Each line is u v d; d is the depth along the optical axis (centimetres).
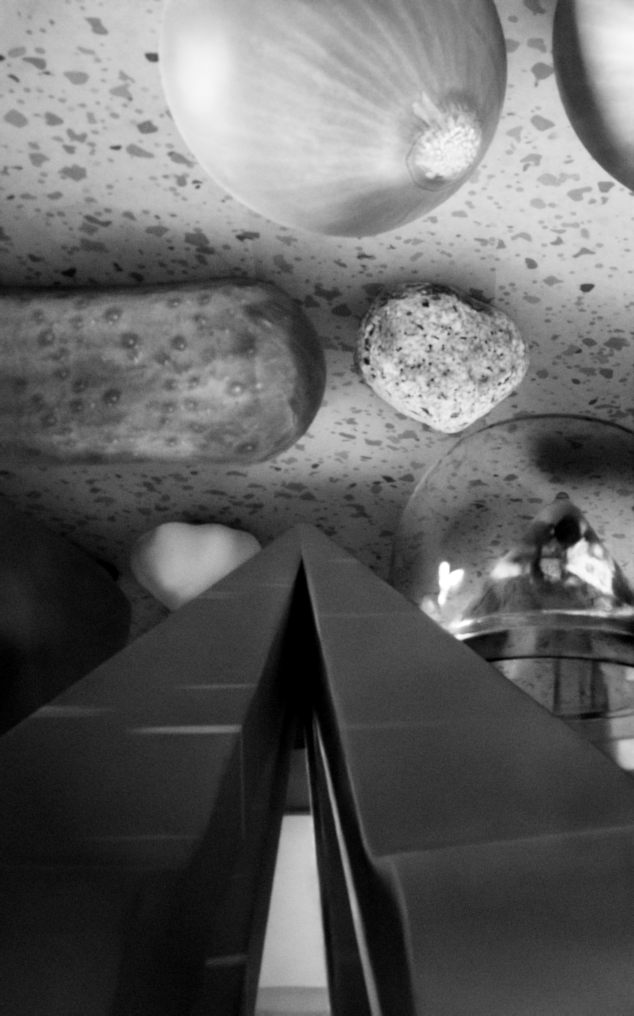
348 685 10.3
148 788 8.8
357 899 9.0
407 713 10.0
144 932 6.9
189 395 40.3
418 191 28.5
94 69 35.6
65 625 54.2
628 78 27.3
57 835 8.3
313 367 41.9
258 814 11.4
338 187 28.2
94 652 55.8
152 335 40.5
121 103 36.6
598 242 42.1
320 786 11.6
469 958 6.7
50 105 36.6
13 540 52.3
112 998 6.4
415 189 28.4
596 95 28.0
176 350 40.3
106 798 8.7
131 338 40.5
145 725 9.6
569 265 43.1
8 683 50.8
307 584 12.2
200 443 40.8
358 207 28.8
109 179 39.2
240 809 9.8
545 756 9.5
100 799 8.7
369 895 8.3
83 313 40.9
